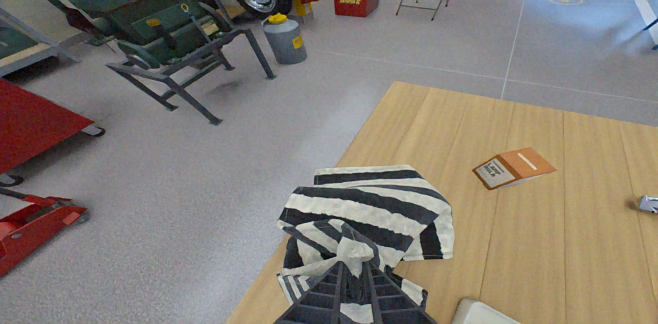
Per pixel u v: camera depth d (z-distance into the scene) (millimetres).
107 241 1104
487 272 254
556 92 1545
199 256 1029
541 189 311
